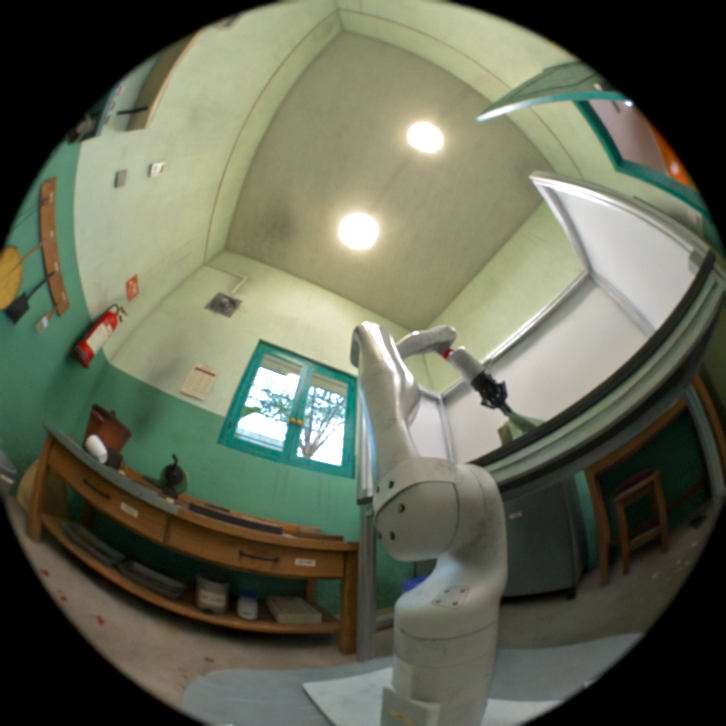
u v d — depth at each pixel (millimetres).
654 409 288
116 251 603
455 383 1375
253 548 553
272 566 542
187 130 454
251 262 2381
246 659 215
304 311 2337
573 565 428
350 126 1265
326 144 1424
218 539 507
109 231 460
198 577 441
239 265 2232
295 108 1027
